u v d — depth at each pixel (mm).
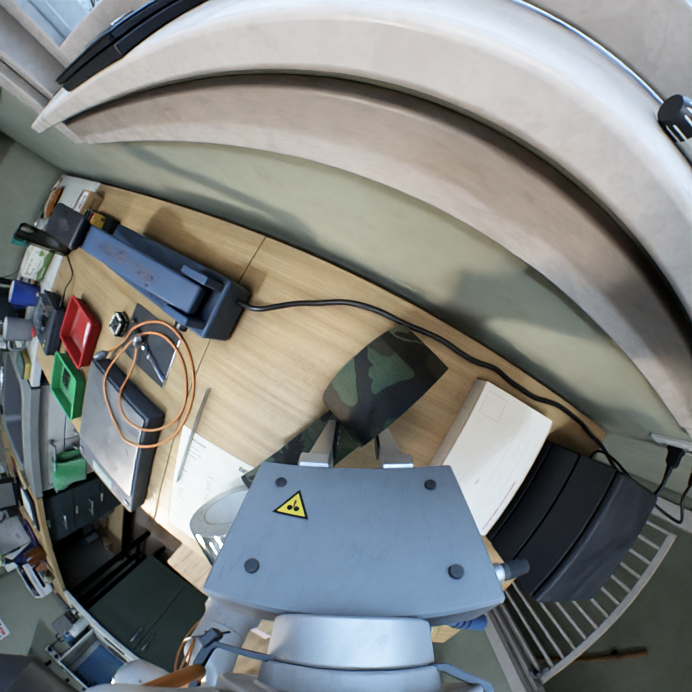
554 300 132
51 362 330
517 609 557
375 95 61
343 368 149
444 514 83
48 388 415
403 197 132
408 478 108
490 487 235
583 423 248
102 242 170
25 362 321
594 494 139
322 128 85
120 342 309
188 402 294
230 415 289
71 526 515
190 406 290
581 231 62
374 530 80
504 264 137
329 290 288
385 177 105
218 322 247
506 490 233
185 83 71
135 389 291
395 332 156
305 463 127
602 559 109
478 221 100
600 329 116
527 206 72
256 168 164
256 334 292
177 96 74
